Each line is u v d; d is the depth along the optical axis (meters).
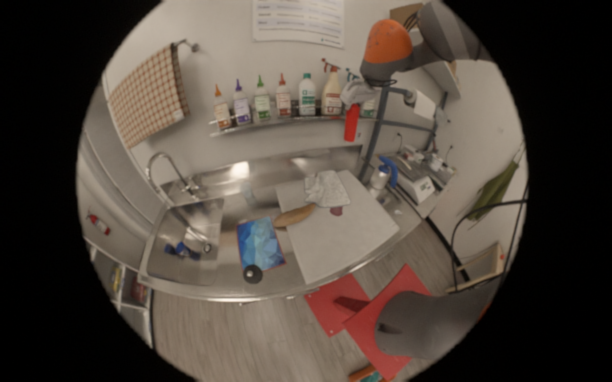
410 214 0.432
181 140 0.398
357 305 0.403
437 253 0.793
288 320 0.590
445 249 0.777
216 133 0.375
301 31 0.264
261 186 0.604
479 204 0.366
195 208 0.532
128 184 0.445
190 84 0.271
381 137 0.786
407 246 1.006
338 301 0.639
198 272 0.394
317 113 0.534
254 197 0.546
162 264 0.269
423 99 0.374
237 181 0.636
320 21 0.234
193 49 0.174
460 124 0.527
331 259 0.334
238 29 0.196
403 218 0.423
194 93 0.305
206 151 0.492
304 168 0.720
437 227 0.992
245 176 0.652
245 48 0.267
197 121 0.386
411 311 0.107
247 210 0.487
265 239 0.389
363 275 0.875
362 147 0.797
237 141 0.526
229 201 0.522
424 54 0.097
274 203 0.521
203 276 0.386
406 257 0.908
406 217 0.424
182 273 0.354
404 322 0.094
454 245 0.659
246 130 0.508
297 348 0.371
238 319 0.531
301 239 0.393
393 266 0.874
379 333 0.117
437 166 0.563
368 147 0.759
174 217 0.489
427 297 0.112
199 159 0.500
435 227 1.026
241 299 0.222
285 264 0.326
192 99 0.316
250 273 0.273
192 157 0.476
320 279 0.287
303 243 0.382
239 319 0.534
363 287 0.781
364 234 0.392
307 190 0.551
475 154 0.422
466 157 0.548
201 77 0.276
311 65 0.388
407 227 0.385
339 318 0.577
